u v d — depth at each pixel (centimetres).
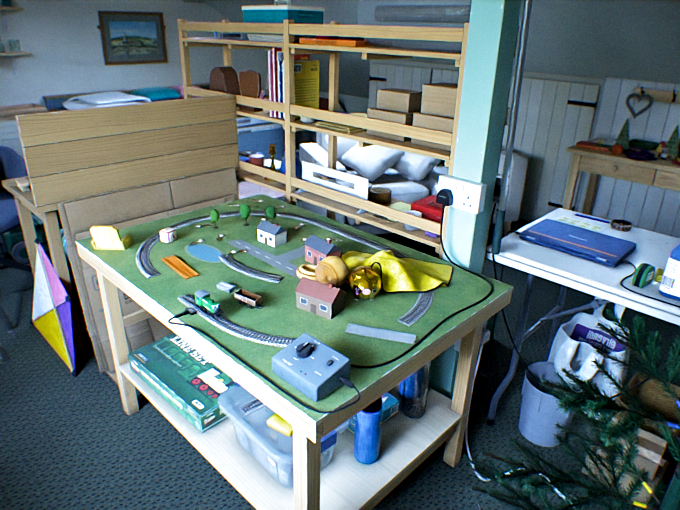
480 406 206.5
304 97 228.3
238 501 162.0
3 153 267.5
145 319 223.1
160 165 224.1
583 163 317.6
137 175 217.7
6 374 215.9
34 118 182.3
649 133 331.2
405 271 141.6
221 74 251.6
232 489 166.2
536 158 389.4
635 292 142.2
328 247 153.9
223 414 161.2
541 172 389.9
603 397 91.5
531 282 174.7
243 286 144.5
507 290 146.4
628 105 328.0
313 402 100.8
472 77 142.7
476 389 216.3
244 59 561.2
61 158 193.3
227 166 249.9
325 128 207.9
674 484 94.4
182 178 228.3
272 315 130.6
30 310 264.7
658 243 177.3
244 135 481.1
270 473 143.5
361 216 206.0
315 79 229.8
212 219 182.7
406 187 331.0
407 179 346.1
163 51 491.2
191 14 501.6
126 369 184.7
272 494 137.0
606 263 158.2
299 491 114.5
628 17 273.2
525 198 405.0
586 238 173.8
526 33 134.6
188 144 230.9
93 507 157.7
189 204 232.0
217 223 189.2
